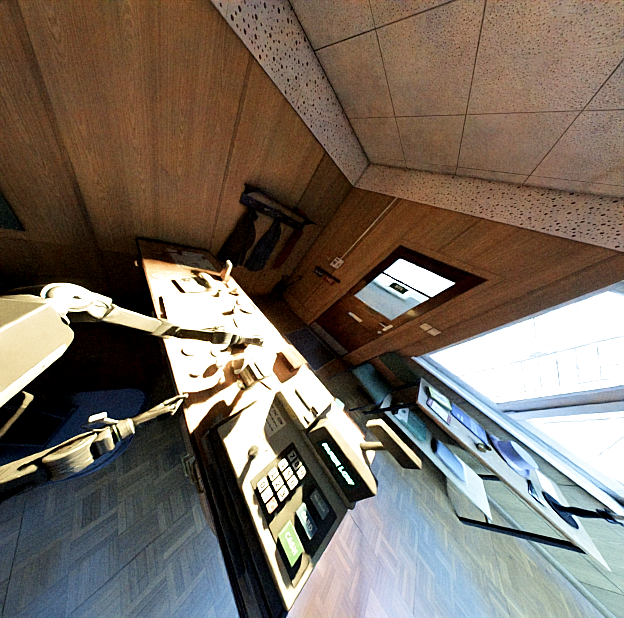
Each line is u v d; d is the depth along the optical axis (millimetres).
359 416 1668
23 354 281
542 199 1085
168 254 1272
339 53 901
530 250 1150
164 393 1136
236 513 343
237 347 792
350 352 2295
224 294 1134
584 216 994
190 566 678
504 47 615
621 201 915
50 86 697
